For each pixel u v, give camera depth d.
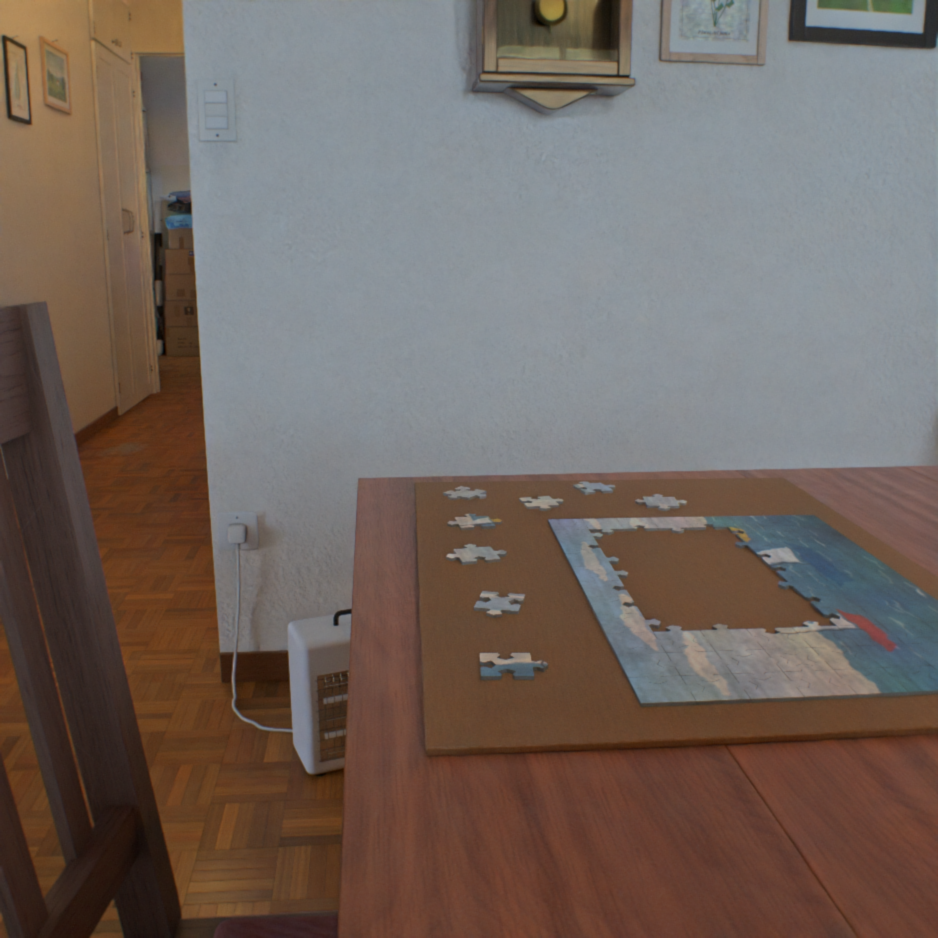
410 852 0.315
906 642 0.467
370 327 1.905
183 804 1.600
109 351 4.904
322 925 0.653
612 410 2.002
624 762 0.371
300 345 1.899
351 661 0.459
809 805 0.341
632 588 0.546
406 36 1.777
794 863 0.308
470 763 0.370
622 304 1.949
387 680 0.439
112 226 4.947
